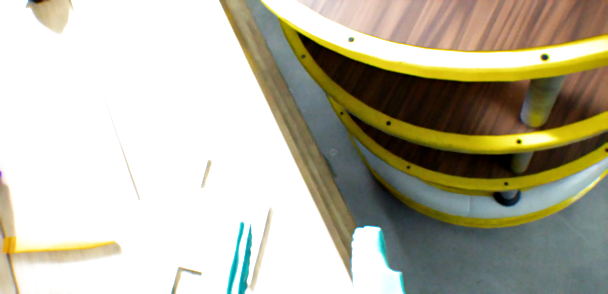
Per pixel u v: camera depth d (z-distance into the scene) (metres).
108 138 0.539
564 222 1.186
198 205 0.489
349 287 0.434
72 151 0.547
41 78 0.584
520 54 0.404
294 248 0.456
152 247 0.492
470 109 0.630
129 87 0.548
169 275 0.480
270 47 1.512
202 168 0.498
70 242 0.515
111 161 0.531
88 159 0.539
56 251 0.523
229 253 0.221
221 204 0.483
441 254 1.242
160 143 0.520
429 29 0.429
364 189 1.332
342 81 0.685
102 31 0.577
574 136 0.591
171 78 0.536
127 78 0.551
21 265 0.530
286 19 0.478
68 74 0.575
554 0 0.406
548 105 0.539
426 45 0.426
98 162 0.535
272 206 0.471
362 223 1.313
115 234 0.509
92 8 0.589
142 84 0.544
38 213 0.540
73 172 0.541
